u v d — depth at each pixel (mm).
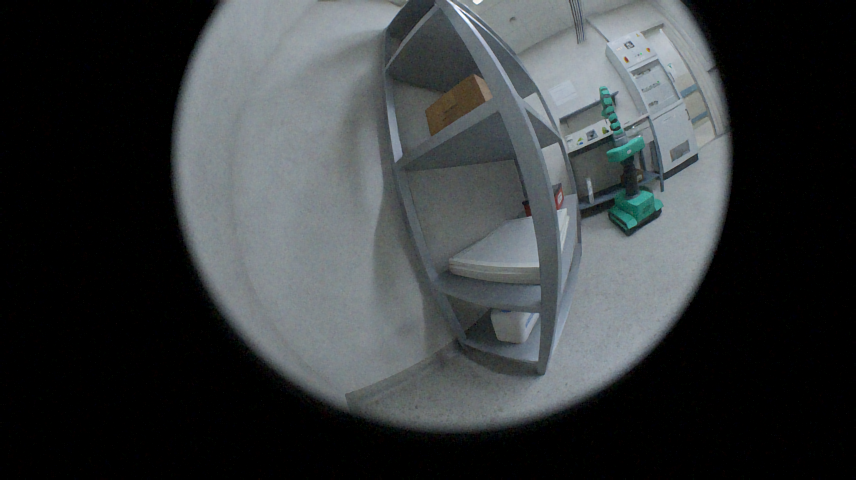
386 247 410
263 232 141
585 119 1584
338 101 442
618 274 295
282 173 248
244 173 133
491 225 794
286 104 282
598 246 687
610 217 895
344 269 285
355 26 560
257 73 156
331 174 372
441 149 372
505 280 307
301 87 330
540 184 196
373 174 474
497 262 362
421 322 330
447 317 353
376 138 521
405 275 404
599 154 1461
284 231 199
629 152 629
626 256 356
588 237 903
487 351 216
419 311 355
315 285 192
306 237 247
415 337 271
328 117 404
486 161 824
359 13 600
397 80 676
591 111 1498
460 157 528
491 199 868
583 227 1129
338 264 281
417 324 316
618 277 277
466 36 268
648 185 736
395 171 473
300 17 274
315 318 118
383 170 504
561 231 401
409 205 458
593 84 1394
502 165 1090
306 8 273
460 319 426
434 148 349
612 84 1154
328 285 222
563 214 505
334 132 411
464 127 287
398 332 255
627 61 710
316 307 147
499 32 1672
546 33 1630
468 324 430
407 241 468
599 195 1286
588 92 1482
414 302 367
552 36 1661
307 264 210
